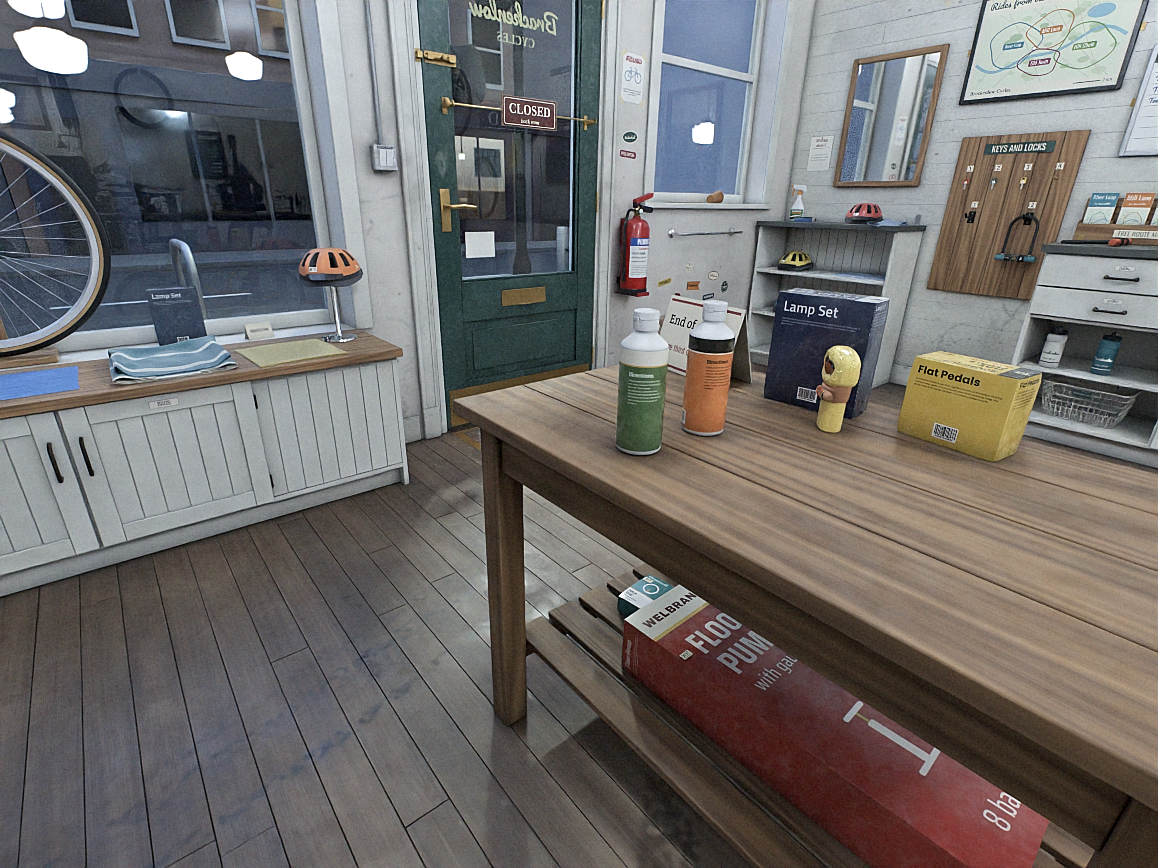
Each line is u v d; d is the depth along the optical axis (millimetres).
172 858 970
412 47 2165
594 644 1177
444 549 1844
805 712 881
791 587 533
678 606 1109
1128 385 2490
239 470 1842
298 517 2016
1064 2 2672
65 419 1522
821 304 919
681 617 1080
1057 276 2563
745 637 1031
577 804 1068
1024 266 3003
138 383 1620
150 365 1728
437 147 2337
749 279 3941
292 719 1234
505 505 1030
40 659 1382
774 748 865
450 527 1969
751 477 732
